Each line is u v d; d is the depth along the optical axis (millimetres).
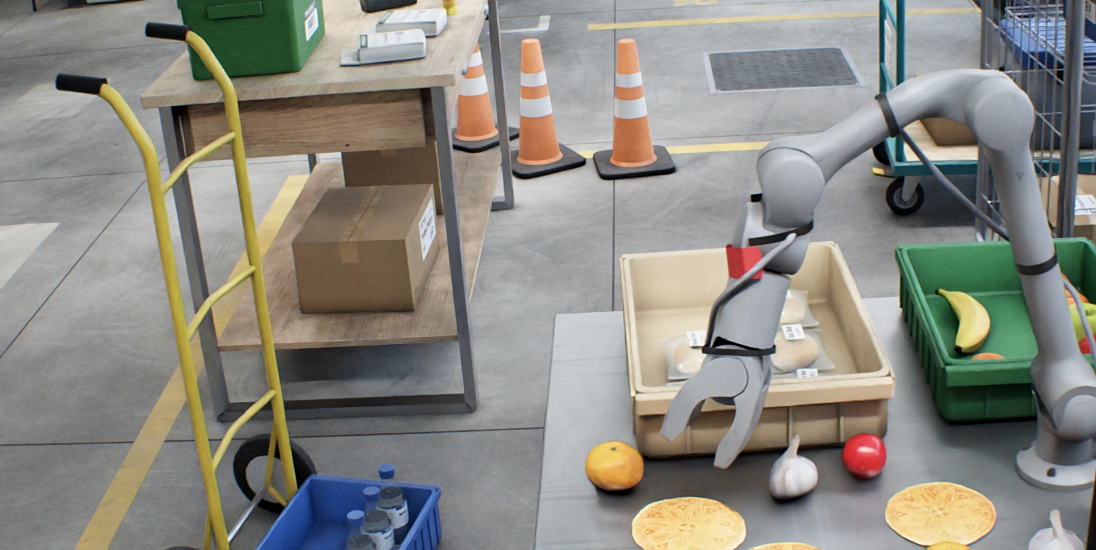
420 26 3603
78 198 5390
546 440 1799
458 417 3644
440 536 3113
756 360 1527
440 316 3721
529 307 4211
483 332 4081
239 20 3345
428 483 3365
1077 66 2999
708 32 6908
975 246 2027
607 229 4713
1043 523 1545
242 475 3242
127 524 3272
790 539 1563
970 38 6553
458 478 3376
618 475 1651
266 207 5134
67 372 4024
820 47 6542
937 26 6777
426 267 3928
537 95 5201
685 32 6935
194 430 2729
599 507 1651
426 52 3474
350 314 3771
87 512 3329
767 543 1560
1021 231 1506
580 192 5040
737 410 1528
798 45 6598
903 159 4544
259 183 5377
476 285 4380
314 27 3569
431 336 3620
